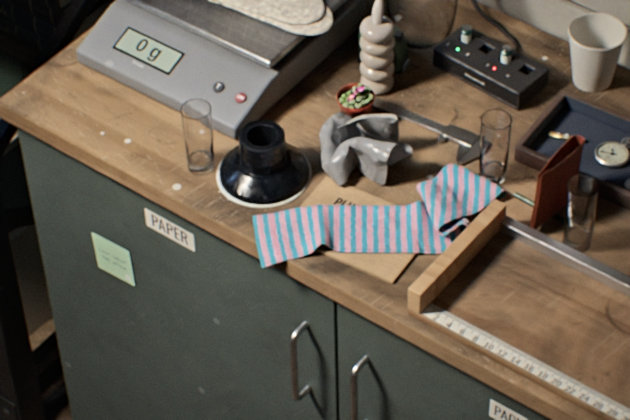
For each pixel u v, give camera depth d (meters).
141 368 2.946
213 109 2.606
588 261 2.396
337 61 2.728
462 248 2.389
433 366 2.421
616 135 2.597
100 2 3.159
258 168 2.513
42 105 2.672
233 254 2.564
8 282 3.088
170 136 2.621
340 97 2.610
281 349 2.638
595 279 2.397
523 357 2.307
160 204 2.565
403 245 2.453
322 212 2.491
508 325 2.345
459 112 2.645
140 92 2.672
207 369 2.811
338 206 2.507
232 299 2.639
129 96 2.682
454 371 2.397
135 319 2.859
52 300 2.997
